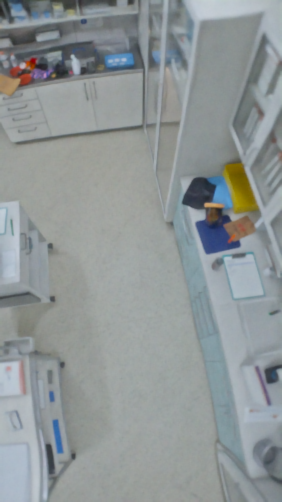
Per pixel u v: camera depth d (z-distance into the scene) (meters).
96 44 2.973
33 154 3.528
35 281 2.475
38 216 3.204
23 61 2.803
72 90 2.932
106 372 2.601
